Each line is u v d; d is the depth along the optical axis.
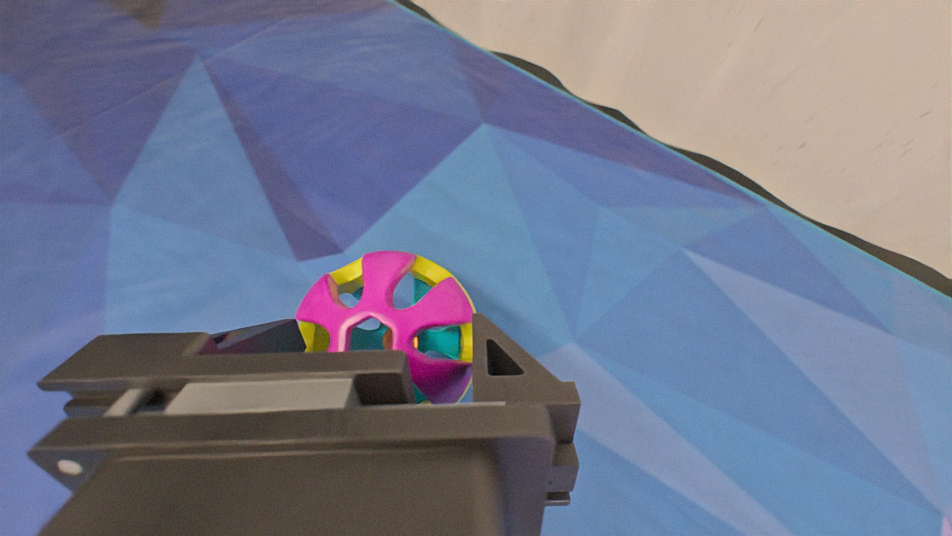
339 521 0.059
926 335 0.318
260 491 0.063
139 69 0.391
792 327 0.311
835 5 0.262
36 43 0.397
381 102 0.397
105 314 0.271
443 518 0.059
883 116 0.286
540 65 0.449
